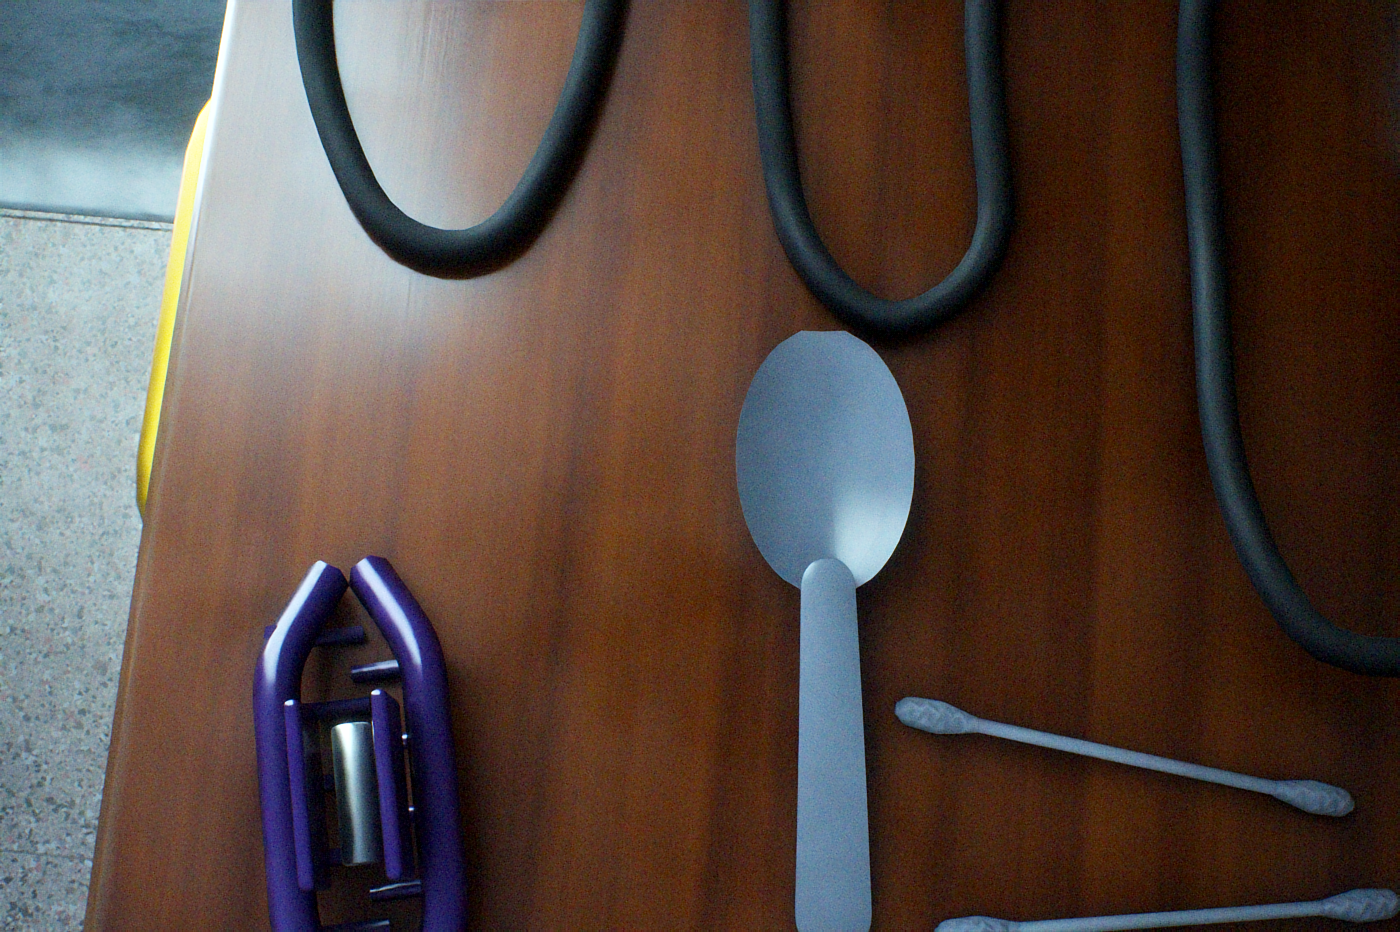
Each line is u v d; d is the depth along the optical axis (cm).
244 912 26.1
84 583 108.3
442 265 28.2
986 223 28.7
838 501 27.9
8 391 110.6
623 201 29.0
